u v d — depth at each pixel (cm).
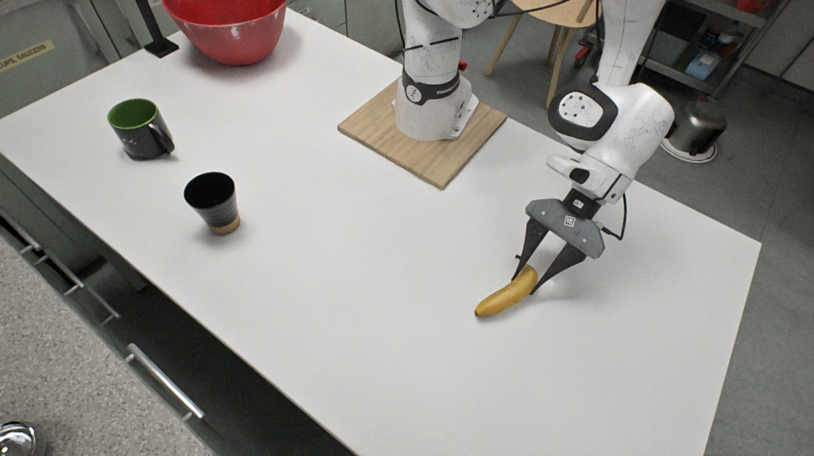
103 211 84.1
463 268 82.5
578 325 77.4
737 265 87.4
